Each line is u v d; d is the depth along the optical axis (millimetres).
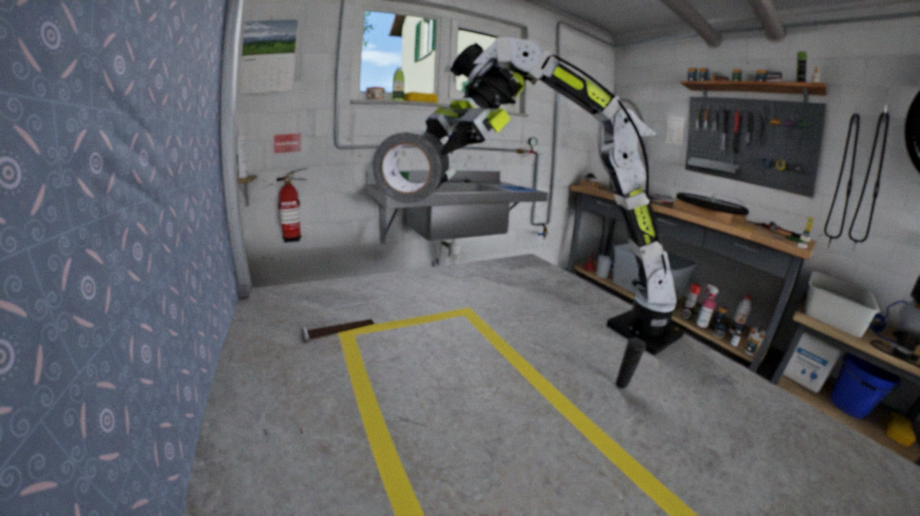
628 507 248
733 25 1273
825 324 814
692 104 1728
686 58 1679
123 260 218
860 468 175
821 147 988
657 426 358
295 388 436
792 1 851
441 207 1529
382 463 326
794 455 236
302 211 1684
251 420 356
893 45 529
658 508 237
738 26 1245
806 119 1025
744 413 338
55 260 124
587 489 282
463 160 2002
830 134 926
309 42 1399
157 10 228
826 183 996
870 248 799
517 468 323
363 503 269
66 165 134
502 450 352
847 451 205
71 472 95
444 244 1943
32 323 97
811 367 920
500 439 370
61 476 87
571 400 435
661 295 550
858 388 672
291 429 357
